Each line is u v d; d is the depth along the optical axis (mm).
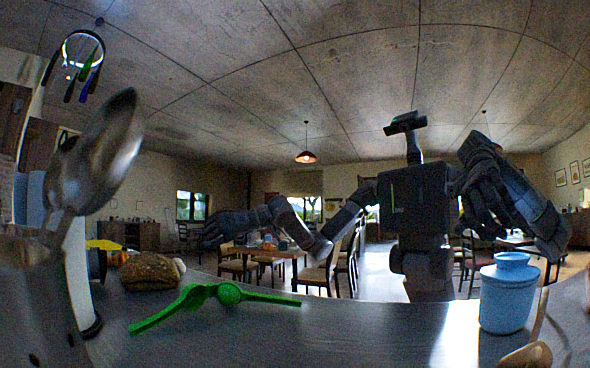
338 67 2143
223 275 3589
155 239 4315
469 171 320
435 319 298
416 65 1948
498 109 2444
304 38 1710
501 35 1086
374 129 3859
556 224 225
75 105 1992
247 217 539
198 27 1437
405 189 698
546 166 3644
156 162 4891
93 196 64
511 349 137
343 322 336
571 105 1241
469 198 261
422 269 658
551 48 685
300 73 2271
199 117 3251
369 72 2192
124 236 3576
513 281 182
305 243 704
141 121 84
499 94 2059
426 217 626
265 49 1848
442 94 2426
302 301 443
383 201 776
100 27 962
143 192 4515
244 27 1529
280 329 314
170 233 5115
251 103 2939
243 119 3458
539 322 124
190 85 2330
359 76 2286
